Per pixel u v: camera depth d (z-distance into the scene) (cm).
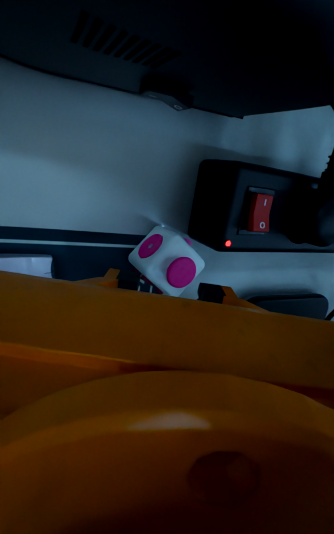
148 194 18.6
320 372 5.9
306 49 8.0
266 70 9.5
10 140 14.3
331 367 6.2
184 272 17.1
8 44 10.9
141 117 16.8
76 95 14.9
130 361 5.3
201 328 6.9
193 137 18.6
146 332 6.3
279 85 10.8
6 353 5.2
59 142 15.4
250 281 25.7
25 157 14.9
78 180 16.5
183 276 17.2
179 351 5.8
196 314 7.6
